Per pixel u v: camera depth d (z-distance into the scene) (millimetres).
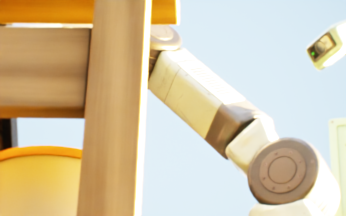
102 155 719
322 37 1549
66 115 764
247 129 1440
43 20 1002
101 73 755
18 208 805
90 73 755
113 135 727
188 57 1567
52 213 800
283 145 1388
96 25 777
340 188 1496
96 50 766
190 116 1511
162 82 1544
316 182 1341
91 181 709
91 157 718
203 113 1491
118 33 773
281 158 1377
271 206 1337
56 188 810
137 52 763
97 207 698
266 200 1357
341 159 1523
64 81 766
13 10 987
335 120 1556
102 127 731
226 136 1457
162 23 1000
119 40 770
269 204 1354
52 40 786
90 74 755
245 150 1426
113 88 748
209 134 1487
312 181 1342
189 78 1509
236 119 1450
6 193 818
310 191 1338
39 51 781
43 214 799
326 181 1371
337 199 1419
